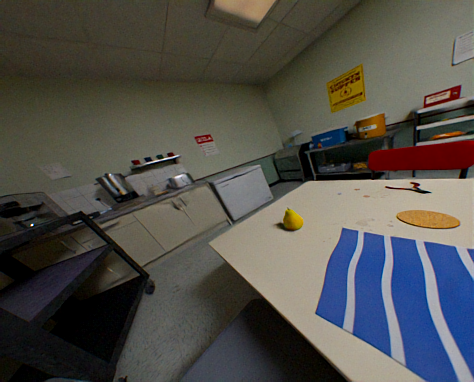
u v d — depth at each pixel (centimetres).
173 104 194.4
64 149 141.9
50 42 106.7
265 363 36.0
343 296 25.8
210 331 77.0
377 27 153.8
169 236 148.4
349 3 151.0
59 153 140.3
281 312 26.3
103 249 97.6
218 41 150.0
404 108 171.2
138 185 177.7
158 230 142.2
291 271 33.9
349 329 21.5
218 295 96.4
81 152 148.7
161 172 191.1
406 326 20.1
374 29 155.8
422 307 21.5
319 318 23.8
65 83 139.5
